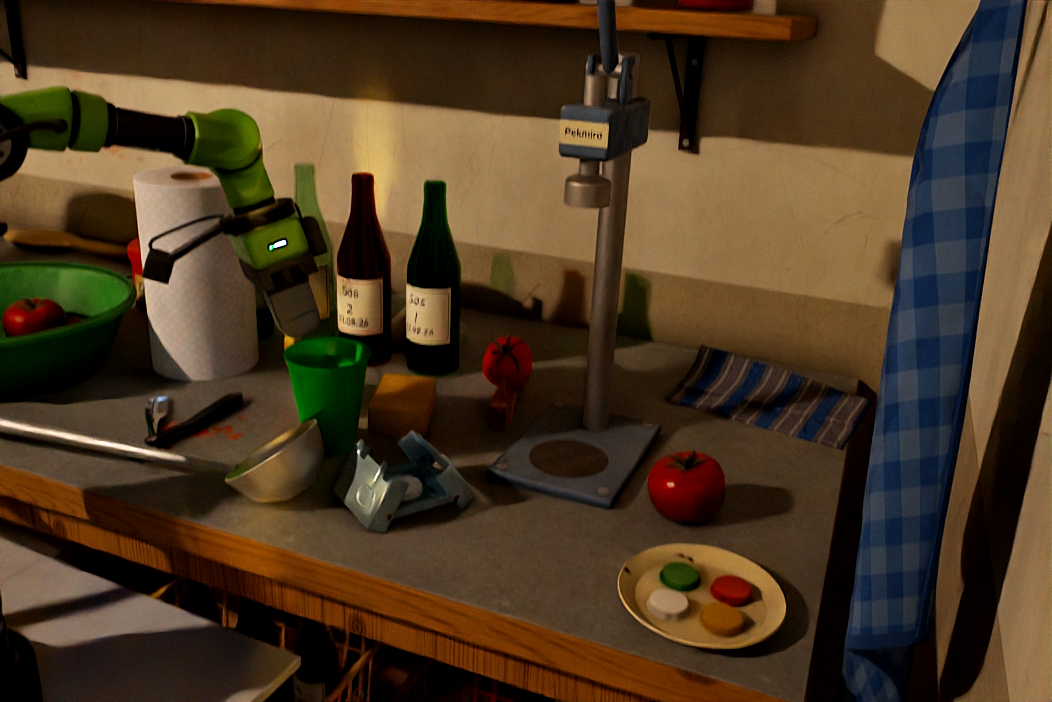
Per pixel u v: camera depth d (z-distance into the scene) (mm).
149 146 767
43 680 863
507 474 874
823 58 1083
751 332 1220
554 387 1103
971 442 818
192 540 799
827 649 1325
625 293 1270
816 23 1054
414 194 1346
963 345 521
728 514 848
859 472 1225
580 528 813
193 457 845
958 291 517
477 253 1337
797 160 1130
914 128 1070
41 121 688
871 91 1075
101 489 833
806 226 1151
